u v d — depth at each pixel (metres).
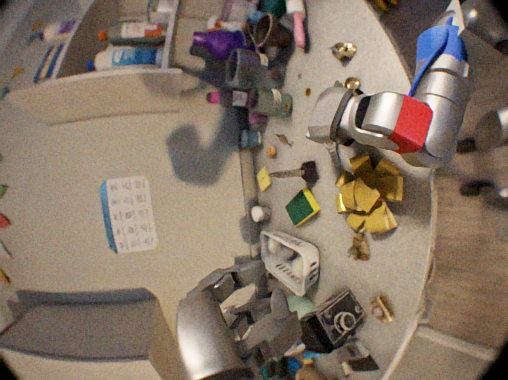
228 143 0.703
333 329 0.221
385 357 0.166
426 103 0.085
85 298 0.375
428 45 0.068
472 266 0.309
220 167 0.681
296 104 0.424
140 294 0.490
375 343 0.202
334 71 0.287
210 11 0.609
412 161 0.113
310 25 0.302
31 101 0.196
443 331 0.331
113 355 0.200
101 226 0.456
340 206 0.295
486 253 0.249
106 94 0.353
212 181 0.663
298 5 0.275
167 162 0.588
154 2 0.340
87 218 0.432
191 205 0.620
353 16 0.195
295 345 0.406
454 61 0.051
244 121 0.721
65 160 0.396
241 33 0.475
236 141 0.720
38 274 0.279
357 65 0.233
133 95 0.410
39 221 0.320
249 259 0.711
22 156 0.282
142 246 0.521
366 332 0.232
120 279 0.464
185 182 0.615
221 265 0.653
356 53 0.225
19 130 0.265
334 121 0.172
